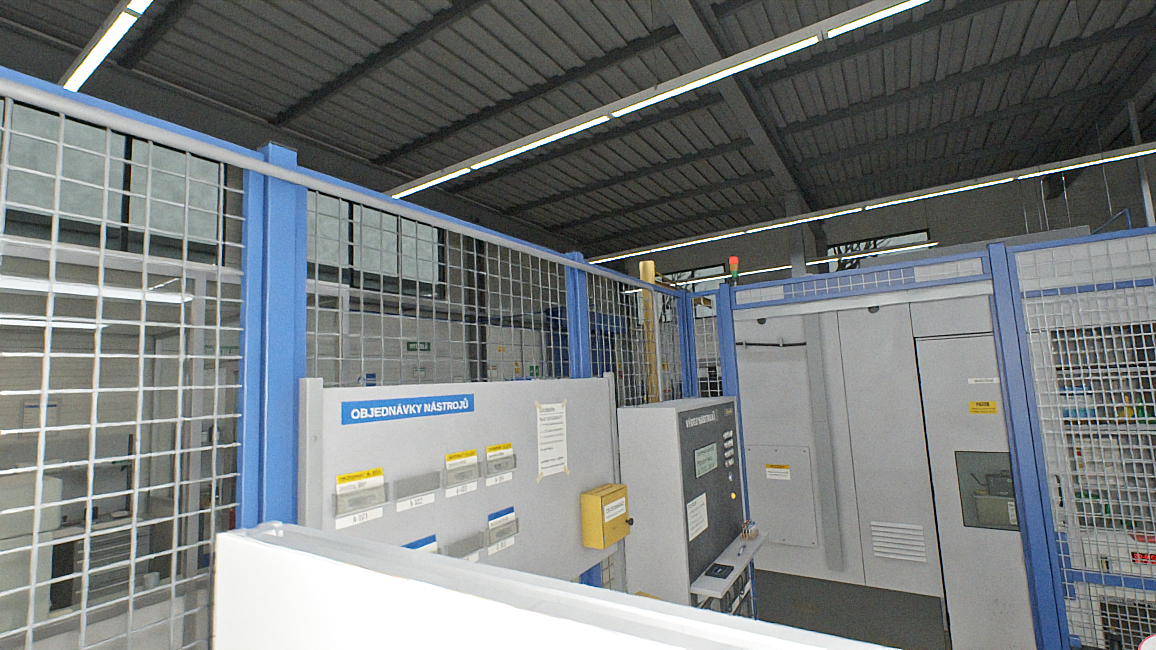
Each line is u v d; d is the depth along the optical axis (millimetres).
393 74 5314
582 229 11073
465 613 260
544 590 271
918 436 3146
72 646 2081
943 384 3079
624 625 226
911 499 3146
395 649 287
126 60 4760
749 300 3765
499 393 1351
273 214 921
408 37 4686
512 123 6452
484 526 1257
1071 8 4790
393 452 1057
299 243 969
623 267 13607
